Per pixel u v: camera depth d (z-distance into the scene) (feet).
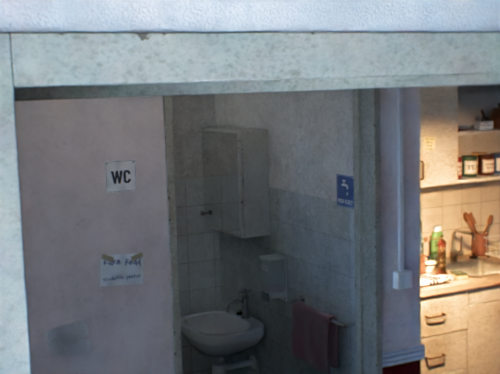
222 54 2.223
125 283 9.076
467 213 17.441
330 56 2.368
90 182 8.800
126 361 9.174
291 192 12.758
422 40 2.501
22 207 8.517
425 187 17.079
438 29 2.555
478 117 17.483
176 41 2.163
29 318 8.660
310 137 12.148
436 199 17.232
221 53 2.221
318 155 11.997
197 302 15.122
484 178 16.485
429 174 15.811
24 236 8.554
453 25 2.578
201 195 14.949
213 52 2.211
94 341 8.991
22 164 8.474
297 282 12.820
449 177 16.026
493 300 15.701
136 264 9.110
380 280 10.527
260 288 13.916
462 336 15.438
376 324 10.567
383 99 10.310
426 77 2.947
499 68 2.641
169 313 9.341
